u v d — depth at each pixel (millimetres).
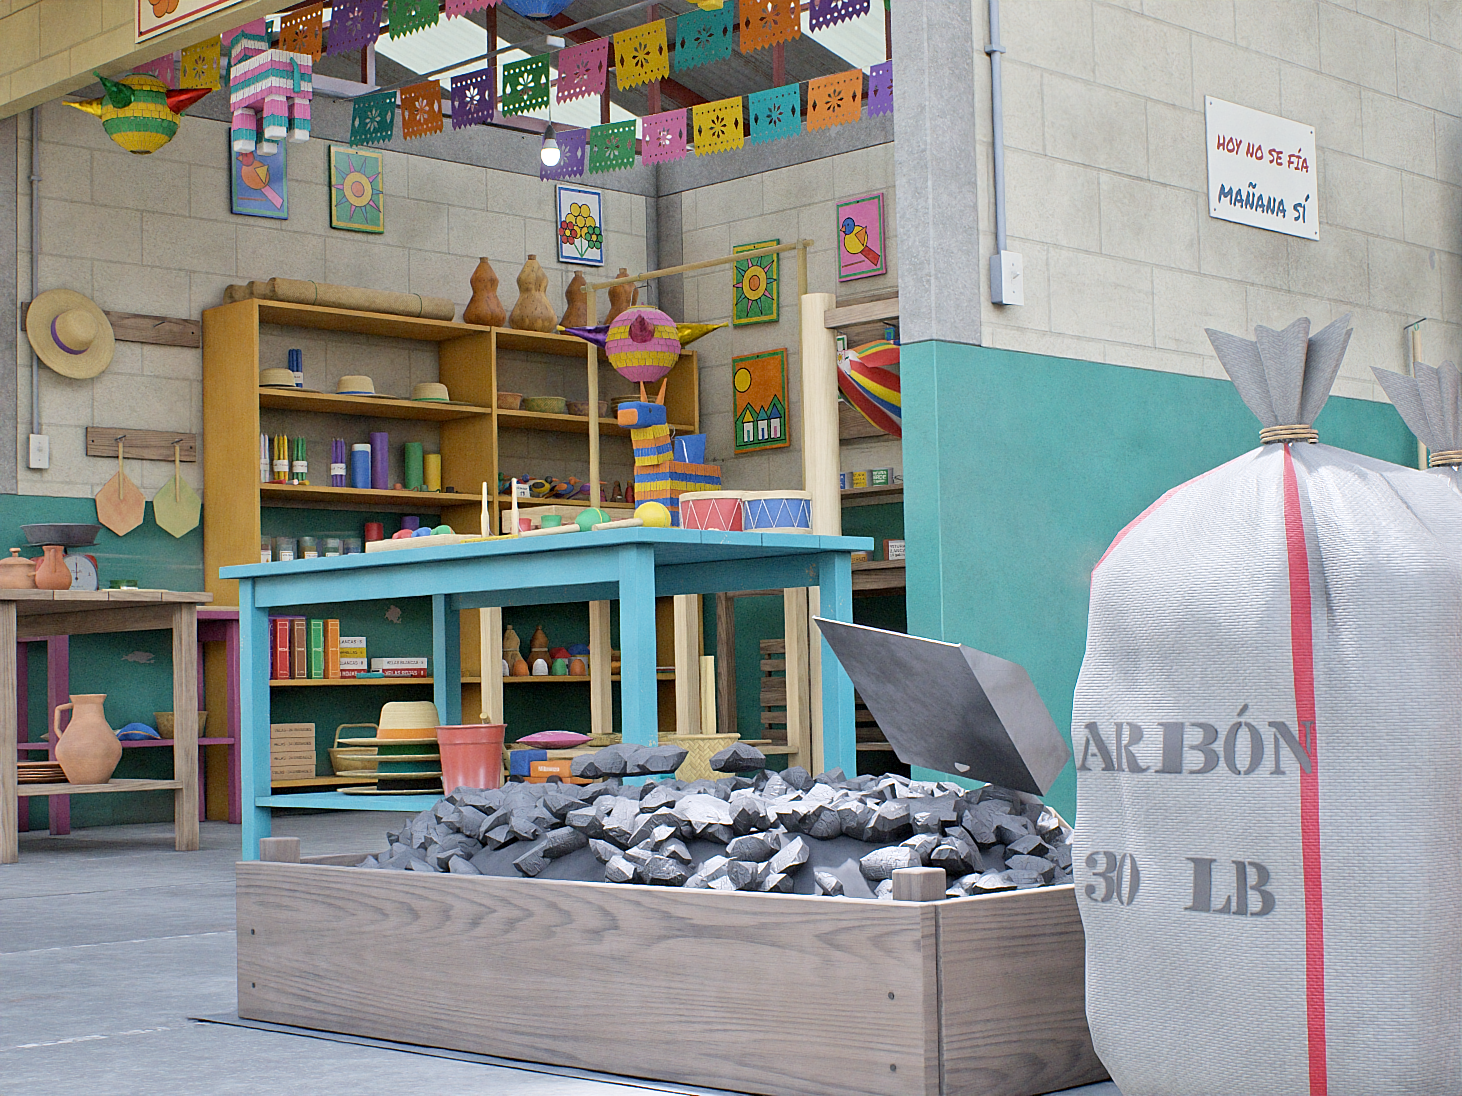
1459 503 2096
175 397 8563
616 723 9991
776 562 5133
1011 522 5138
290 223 8962
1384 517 2030
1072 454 5308
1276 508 2044
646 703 4578
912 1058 2285
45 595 6432
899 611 9276
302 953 3008
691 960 2505
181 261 8612
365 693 9085
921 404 5010
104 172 8406
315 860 3189
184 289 8615
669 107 13908
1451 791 1967
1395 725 1964
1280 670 1993
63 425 8236
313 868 2995
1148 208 5575
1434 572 1978
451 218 9517
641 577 4587
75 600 6512
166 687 8468
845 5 7235
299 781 8450
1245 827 2011
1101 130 5460
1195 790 2066
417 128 8770
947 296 5028
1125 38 5551
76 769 6590
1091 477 5353
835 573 4983
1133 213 5531
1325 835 1984
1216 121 5793
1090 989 2197
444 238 9486
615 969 2589
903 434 5044
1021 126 5246
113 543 8350
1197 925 2065
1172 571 2110
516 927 2710
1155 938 2106
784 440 9719
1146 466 5508
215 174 8736
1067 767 5229
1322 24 6194
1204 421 5689
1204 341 5710
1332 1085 1976
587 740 7644
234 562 8463
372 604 9133
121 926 4473
